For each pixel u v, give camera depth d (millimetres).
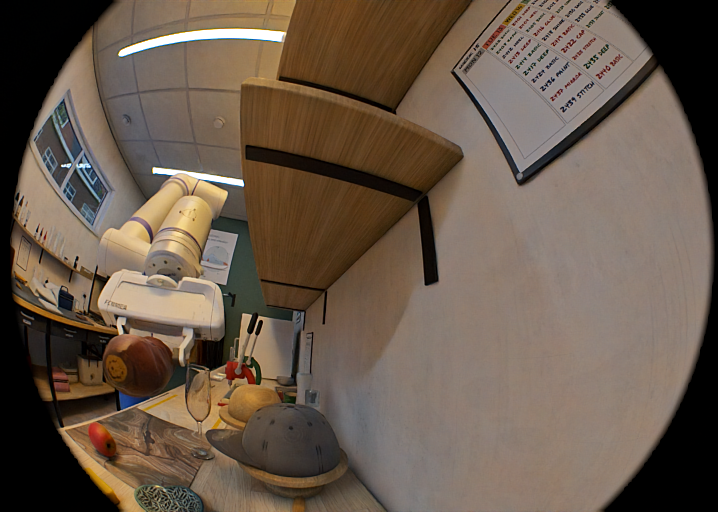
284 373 1365
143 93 801
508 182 183
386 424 294
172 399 447
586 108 83
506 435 118
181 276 256
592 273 95
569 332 104
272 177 297
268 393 463
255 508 141
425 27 285
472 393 173
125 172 1456
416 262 326
